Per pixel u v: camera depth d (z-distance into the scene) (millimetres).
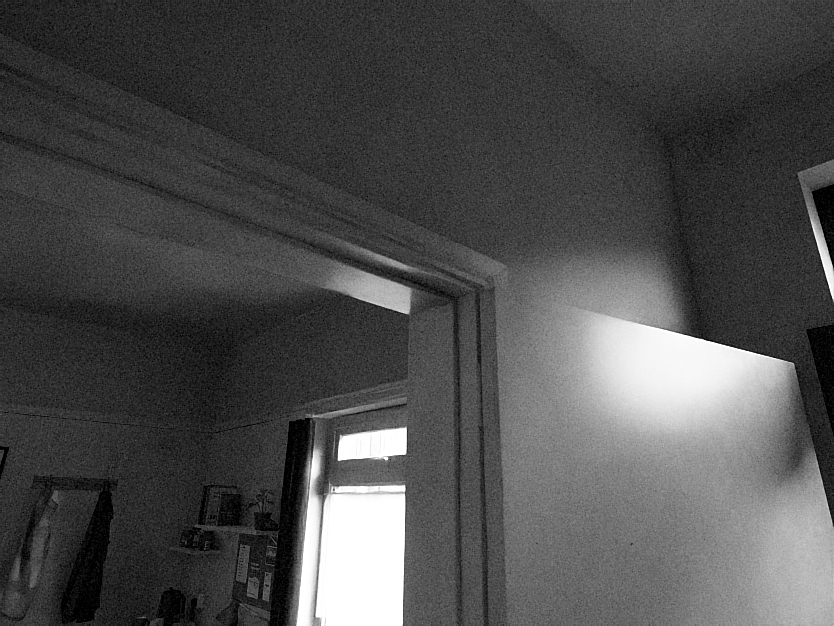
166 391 4102
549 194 1159
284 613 2675
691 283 1609
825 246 1477
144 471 3862
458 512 803
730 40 1426
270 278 3009
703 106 1661
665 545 868
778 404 1167
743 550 961
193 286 3144
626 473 873
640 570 825
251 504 3130
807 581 1027
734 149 1626
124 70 585
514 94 1169
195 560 3904
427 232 823
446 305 929
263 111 698
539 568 735
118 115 553
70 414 3632
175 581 3815
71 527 3494
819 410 1307
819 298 1365
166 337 4146
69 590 3363
